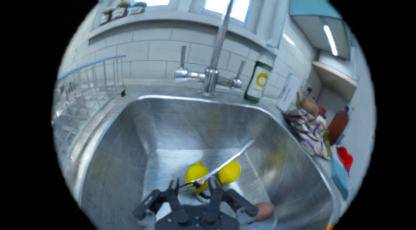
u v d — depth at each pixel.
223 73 0.348
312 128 0.168
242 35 0.251
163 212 0.128
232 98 0.292
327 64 0.258
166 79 0.309
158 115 0.220
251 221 0.058
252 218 0.059
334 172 0.076
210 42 0.268
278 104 0.357
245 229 0.119
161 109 0.214
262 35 0.340
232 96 0.310
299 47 0.309
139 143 0.196
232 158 0.174
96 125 0.074
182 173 0.237
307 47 0.306
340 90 0.290
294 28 0.237
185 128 0.262
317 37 0.188
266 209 0.132
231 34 0.266
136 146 0.178
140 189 0.144
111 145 0.090
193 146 0.310
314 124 0.178
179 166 0.253
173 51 0.258
